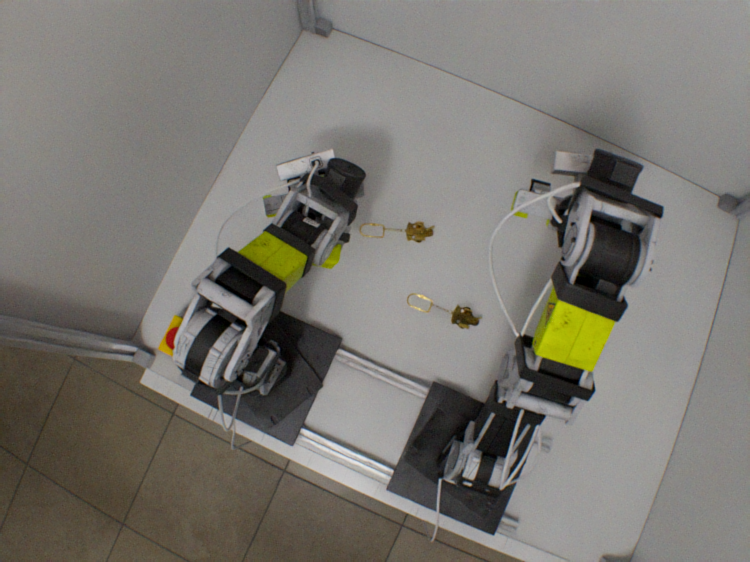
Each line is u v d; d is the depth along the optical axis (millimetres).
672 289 975
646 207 501
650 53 763
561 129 1038
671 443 916
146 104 691
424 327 954
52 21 469
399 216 996
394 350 946
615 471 905
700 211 1008
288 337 921
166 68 697
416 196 1004
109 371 1624
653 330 958
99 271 753
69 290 697
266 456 1581
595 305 512
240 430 916
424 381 935
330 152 777
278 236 651
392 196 1004
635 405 930
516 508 892
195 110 823
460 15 882
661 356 948
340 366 939
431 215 997
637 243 491
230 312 580
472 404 902
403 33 999
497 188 1010
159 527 1529
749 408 749
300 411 896
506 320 959
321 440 893
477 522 862
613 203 525
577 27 787
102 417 1594
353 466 904
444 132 1032
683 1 642
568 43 830
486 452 723
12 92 462
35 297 629
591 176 557
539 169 1020
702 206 1011
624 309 508
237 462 1576
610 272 497
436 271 975
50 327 668
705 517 733
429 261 979
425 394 914
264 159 1016
